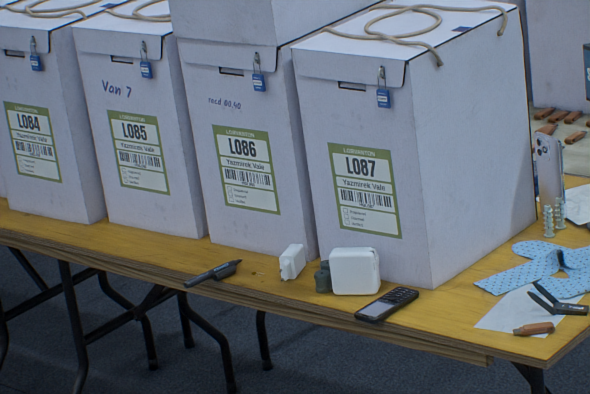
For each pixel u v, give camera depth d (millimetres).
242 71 2741
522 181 2793
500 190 2740
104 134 3039
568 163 3107
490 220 2730
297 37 2682
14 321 4481
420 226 2589
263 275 2781
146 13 2996
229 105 2787
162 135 2930
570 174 3055
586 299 2521
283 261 2728
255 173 2808
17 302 4607
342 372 3923
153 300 3503
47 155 3127
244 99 2756
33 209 3226
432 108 2545
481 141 2669
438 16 2668
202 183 2913
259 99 2731
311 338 4127
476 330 2468
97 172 3123
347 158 2642
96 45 2948
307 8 2691
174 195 2972
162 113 2907
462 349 2486
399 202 2600
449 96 2576
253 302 2783
